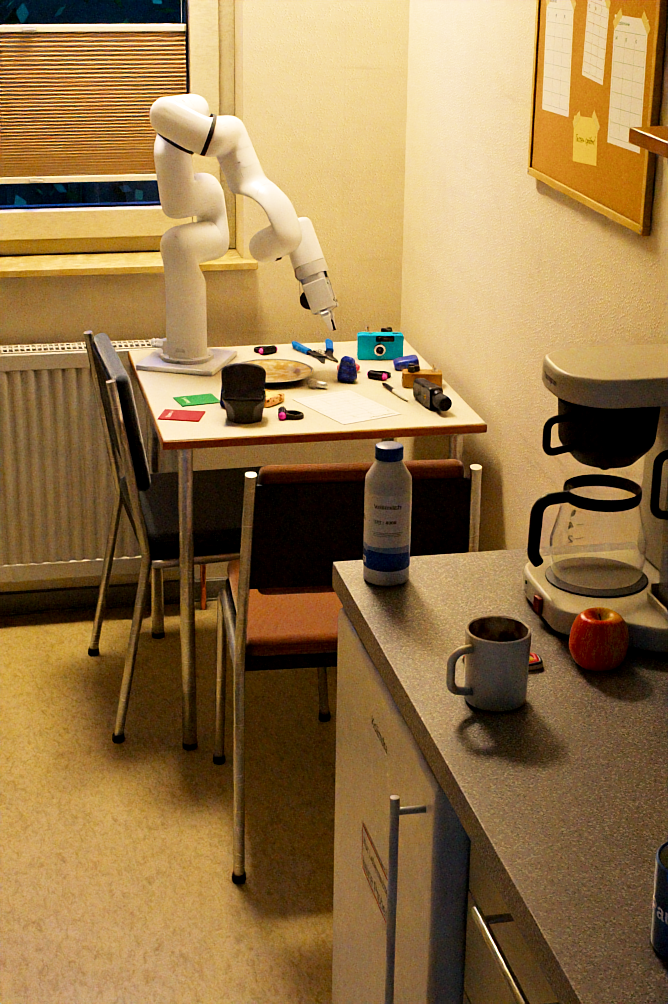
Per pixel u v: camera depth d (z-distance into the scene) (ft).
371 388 12.898
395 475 7.872
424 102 13.584
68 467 14.257
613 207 9.714
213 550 12.531
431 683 7.105
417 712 6.867
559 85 10.444
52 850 11.386
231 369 11.942
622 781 6.368
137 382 13.167
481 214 12.293
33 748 12.681
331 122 14.035
